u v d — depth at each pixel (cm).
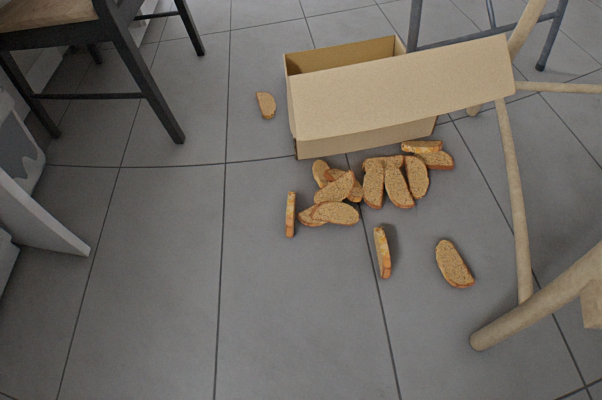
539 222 39.1
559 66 66.5
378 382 28.5
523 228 30.9
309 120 41.8
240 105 94.2
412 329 34.0
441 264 40.7
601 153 42.3
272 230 58.8
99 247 60.9
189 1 161.3
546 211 40.0
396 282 42.0
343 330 37.6
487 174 52.6
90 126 98.6
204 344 40.2
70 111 106.9
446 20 101.2
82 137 94.6
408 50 66.8
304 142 69.4
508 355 24.1
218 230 61.4
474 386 22.7
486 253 39.5
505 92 35.8
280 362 35.4
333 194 58.7
